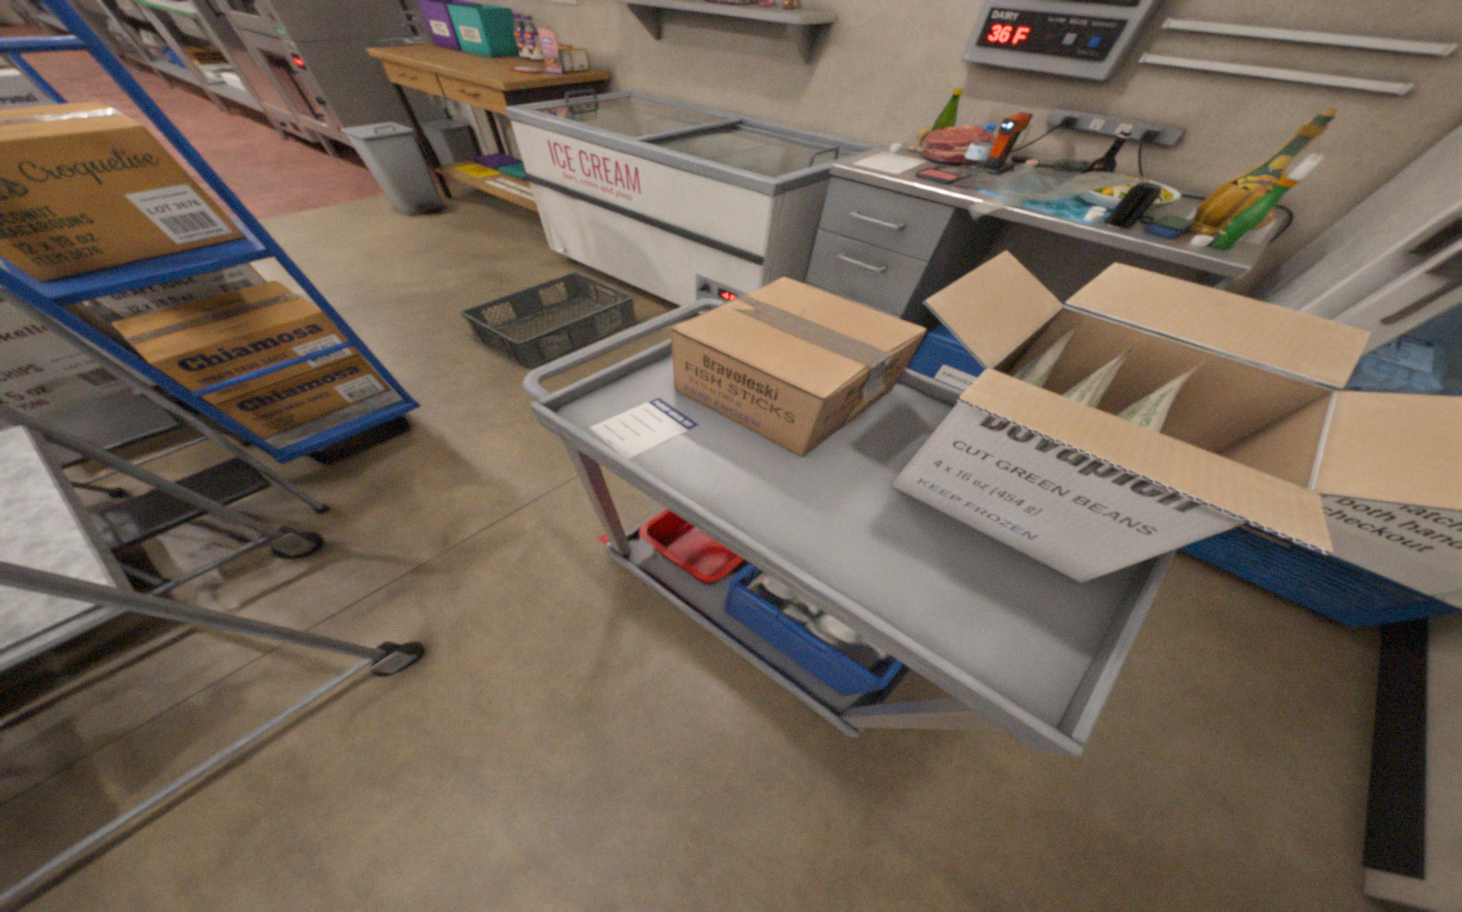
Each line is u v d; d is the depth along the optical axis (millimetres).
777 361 577
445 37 2592
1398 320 796
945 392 730
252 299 1303
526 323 2249
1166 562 526
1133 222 1184
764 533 563
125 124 880
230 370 1225
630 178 1880
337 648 944
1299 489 329
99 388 1506
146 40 5171
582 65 2325
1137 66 1337
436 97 3340
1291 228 1377
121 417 1170
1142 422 433
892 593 517
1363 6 1074
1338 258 1016
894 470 640
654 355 771
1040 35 1347
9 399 1389
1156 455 332
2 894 803
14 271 951
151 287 1263
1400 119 1146
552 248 2612
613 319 2302
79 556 635
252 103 3898
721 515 579
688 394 718
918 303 1768
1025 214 1272
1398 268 830
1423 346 1142
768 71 1939
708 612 1131
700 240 1872
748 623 1069
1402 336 1171
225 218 1040
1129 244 1184
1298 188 1317
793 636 908
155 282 975
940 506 587
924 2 1510
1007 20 1366
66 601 593
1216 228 1176
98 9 4657
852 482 623
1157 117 1382
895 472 638
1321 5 1104
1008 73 1509
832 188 1552
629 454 640
